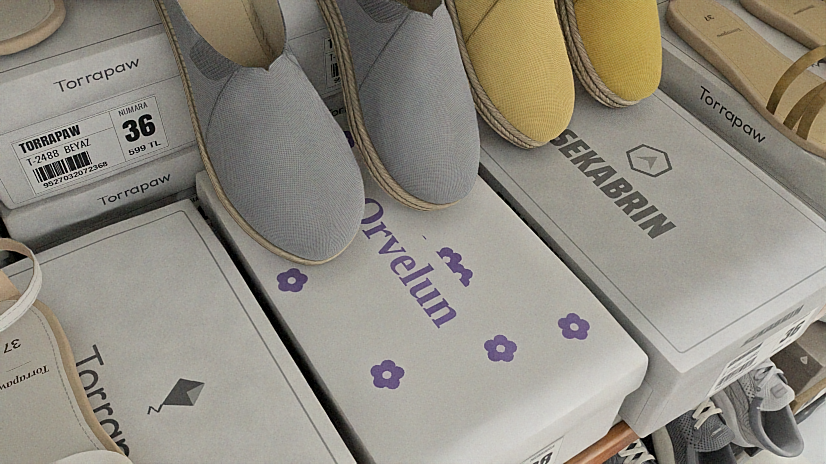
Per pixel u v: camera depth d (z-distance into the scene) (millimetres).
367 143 526
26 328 472
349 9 518
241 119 466
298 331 492
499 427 453
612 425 576
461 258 537
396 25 497
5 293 484
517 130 581
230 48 508
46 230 571
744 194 583
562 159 603
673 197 579
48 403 441
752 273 533
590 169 596
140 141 569
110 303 503
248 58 512
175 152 596
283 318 500
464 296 515
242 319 497
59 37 511
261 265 526
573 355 487
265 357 479
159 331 491
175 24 478
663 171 597
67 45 505
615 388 484
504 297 516
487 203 570
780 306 516
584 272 532
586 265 534
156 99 553
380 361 480
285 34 470
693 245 549
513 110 566
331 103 647
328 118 495
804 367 1191
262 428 449
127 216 610
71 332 488
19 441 426
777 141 637
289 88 470
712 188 587
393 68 503
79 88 510
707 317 508
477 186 581
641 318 506
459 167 525
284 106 471
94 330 490
